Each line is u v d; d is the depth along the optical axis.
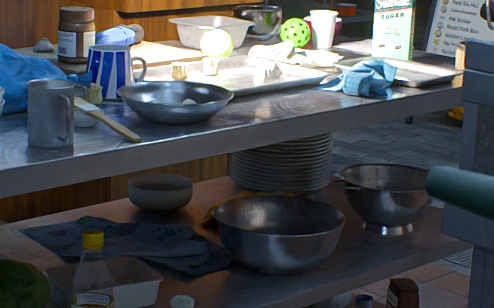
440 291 3.602
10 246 2.505
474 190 0.609
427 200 2.659
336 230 2.380
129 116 2.086
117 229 2.610
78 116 1.971
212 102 2.011
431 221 2.811
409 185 2.817
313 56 2.726
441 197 0.627
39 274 2.072
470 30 5.635
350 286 2.425
